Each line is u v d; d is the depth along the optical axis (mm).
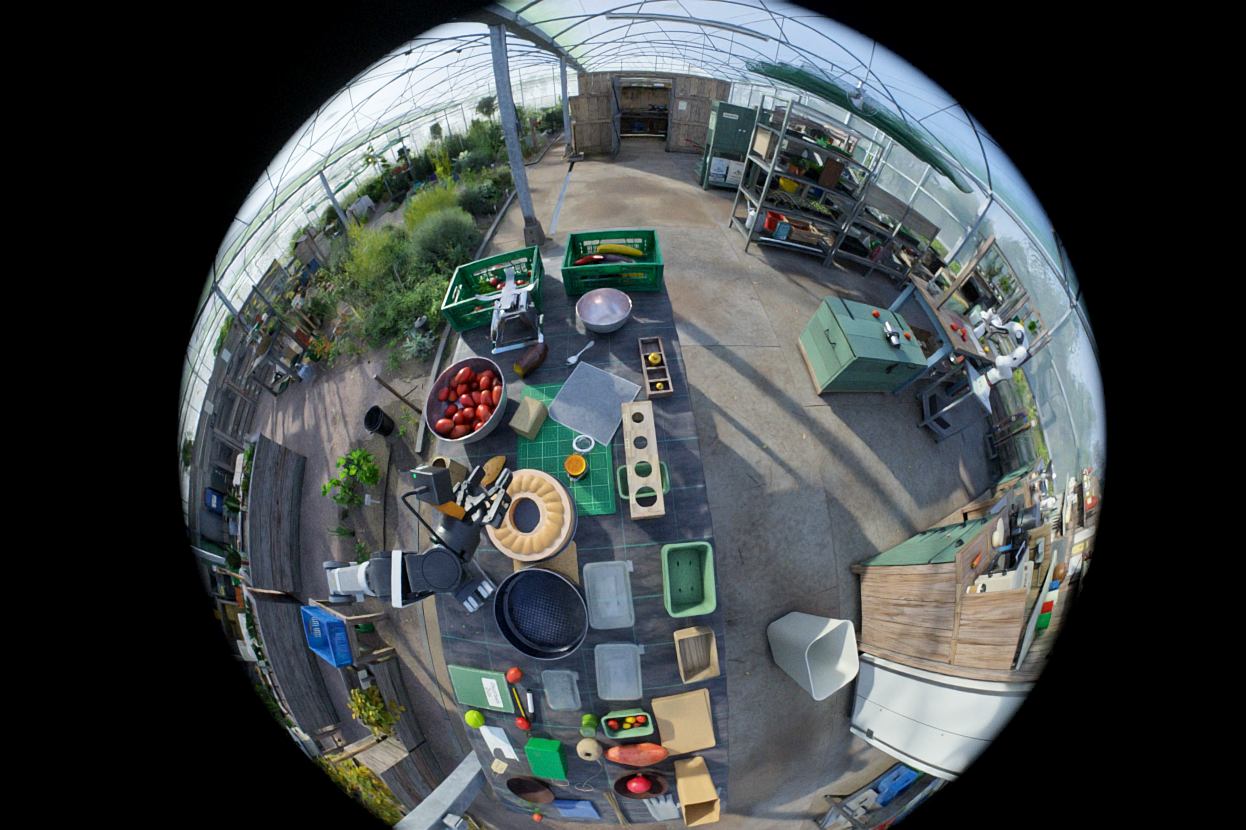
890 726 576
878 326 1479
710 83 2201
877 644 1034
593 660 655
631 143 4276
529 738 522
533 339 995
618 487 836
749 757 970
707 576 645
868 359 1381
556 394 932
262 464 874
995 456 1732
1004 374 872
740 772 911
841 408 1863
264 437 917
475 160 3413
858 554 1488
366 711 537
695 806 328
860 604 1363
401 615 1225
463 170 3424
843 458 1723
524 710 568
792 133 1206
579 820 336
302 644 710
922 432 1840
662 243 2445
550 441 875
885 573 1130
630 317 1062
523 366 913
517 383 946
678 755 522
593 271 991
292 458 1312
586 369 969
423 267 2087
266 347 1085
